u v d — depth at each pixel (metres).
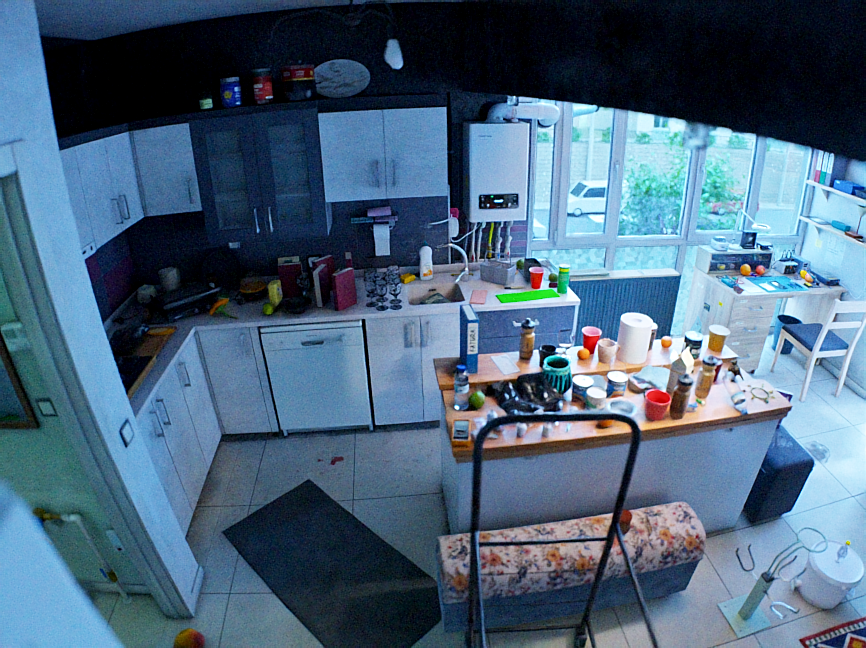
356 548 2.467
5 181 1.154
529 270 3.203
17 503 0.365
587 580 1.905
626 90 1.005
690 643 1.876
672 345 2.581
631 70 0.969
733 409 2.052
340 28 2.712
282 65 2.769
